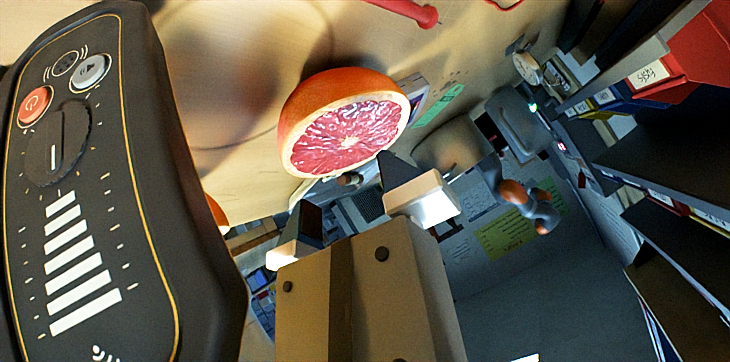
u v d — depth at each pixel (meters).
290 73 0.169
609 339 1.219
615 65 0.198
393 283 0.090
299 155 0.181
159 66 0.060
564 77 0.808
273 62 0.151
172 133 0.052
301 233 0.155
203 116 0.152
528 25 0.318
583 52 0.510
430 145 0.593
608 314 1.435
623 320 1.248
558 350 1.551
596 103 0.349
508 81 0.585
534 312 2.291
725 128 0.153
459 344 0.089
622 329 1.190
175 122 0.060
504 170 3.379
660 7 0.190
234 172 0.240
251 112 0.181
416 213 0.116
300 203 0.168
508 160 3.329
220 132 0.177
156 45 0.064
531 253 3.267
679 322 0.261
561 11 0.331
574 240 2.888
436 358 0.069
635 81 0.191
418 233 0.107
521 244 3.340
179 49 0.101
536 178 3.134
